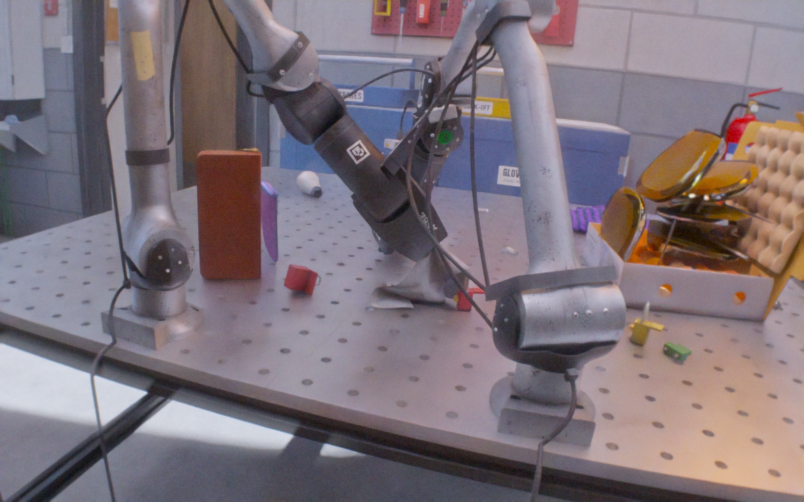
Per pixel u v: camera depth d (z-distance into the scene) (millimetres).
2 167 2964
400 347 640
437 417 508
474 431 489
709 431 499
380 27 2121
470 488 1387
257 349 610
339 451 1503
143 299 606
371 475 1416
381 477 1411
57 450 1376
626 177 2018
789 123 866
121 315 602
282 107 668
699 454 463
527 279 470
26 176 2919
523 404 488
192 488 1308
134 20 521
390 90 1862
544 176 510
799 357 658
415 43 2114
